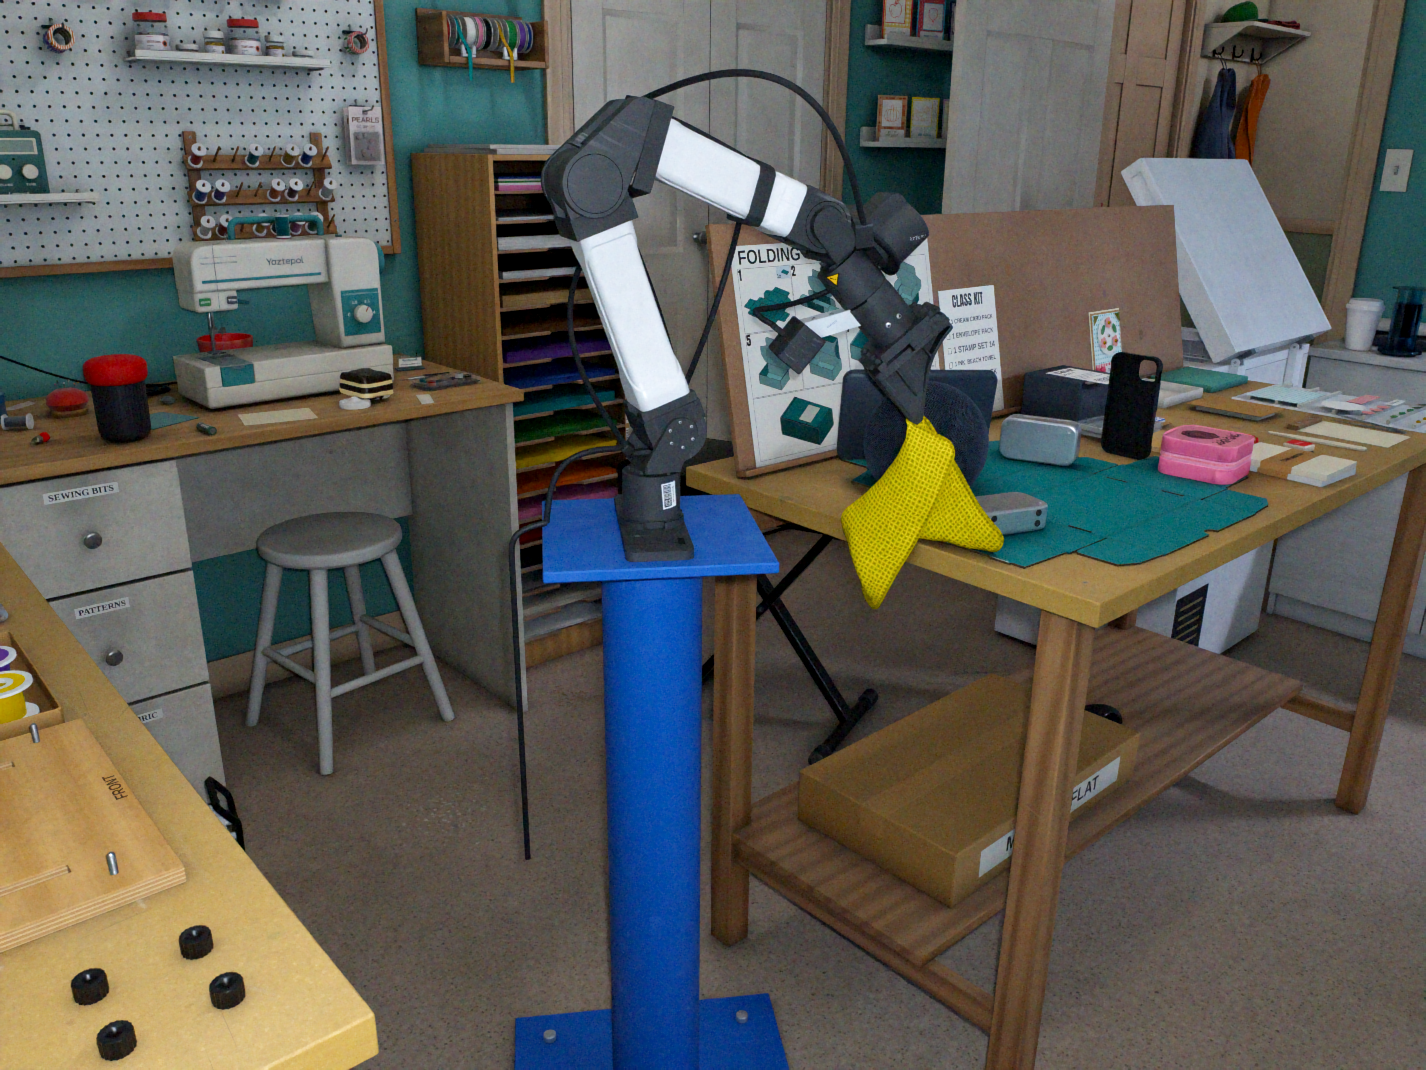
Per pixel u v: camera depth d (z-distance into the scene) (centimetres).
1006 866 165.4
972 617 309.8
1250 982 174.2
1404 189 312.6
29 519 175.4
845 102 344.4
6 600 109.3
